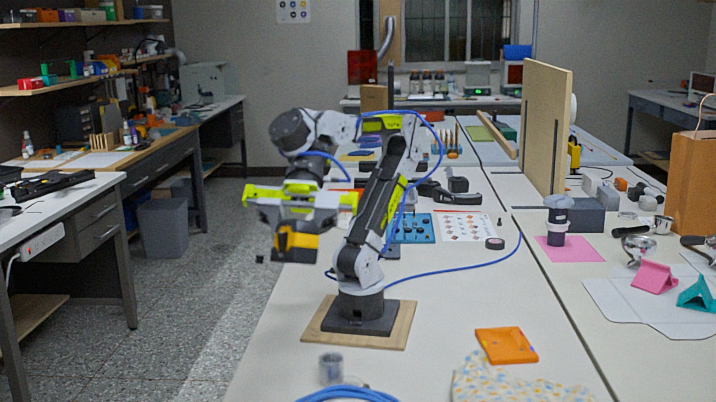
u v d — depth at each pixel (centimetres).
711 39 503.1
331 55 533.5
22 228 199.2
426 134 330.8
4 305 191.0
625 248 149.8
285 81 542.8
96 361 263.0
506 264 155.7
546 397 98.6
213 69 494.0
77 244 238.1
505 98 490.8
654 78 520.7
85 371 255.4
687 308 129.0
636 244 146.4
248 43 535.1
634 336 119.1
